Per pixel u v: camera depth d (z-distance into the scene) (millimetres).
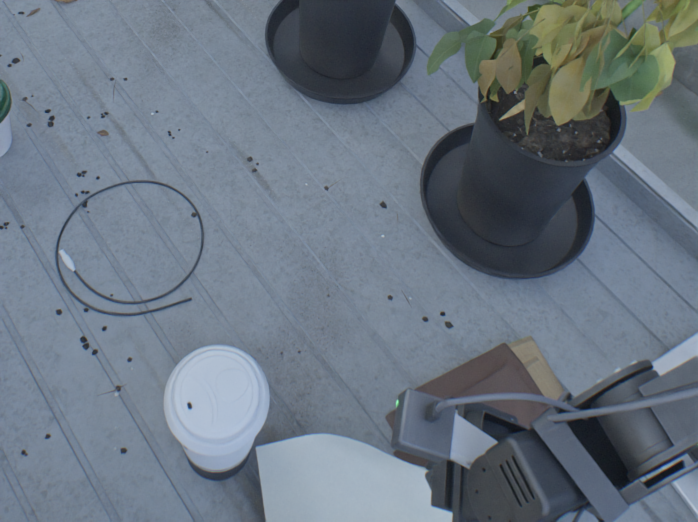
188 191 1095
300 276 1027
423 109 1204
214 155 1132
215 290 1010
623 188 1123
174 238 1051
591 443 637
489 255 1054
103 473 876
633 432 611
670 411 604
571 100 795
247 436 758
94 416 912
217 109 1181
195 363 788
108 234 1050
